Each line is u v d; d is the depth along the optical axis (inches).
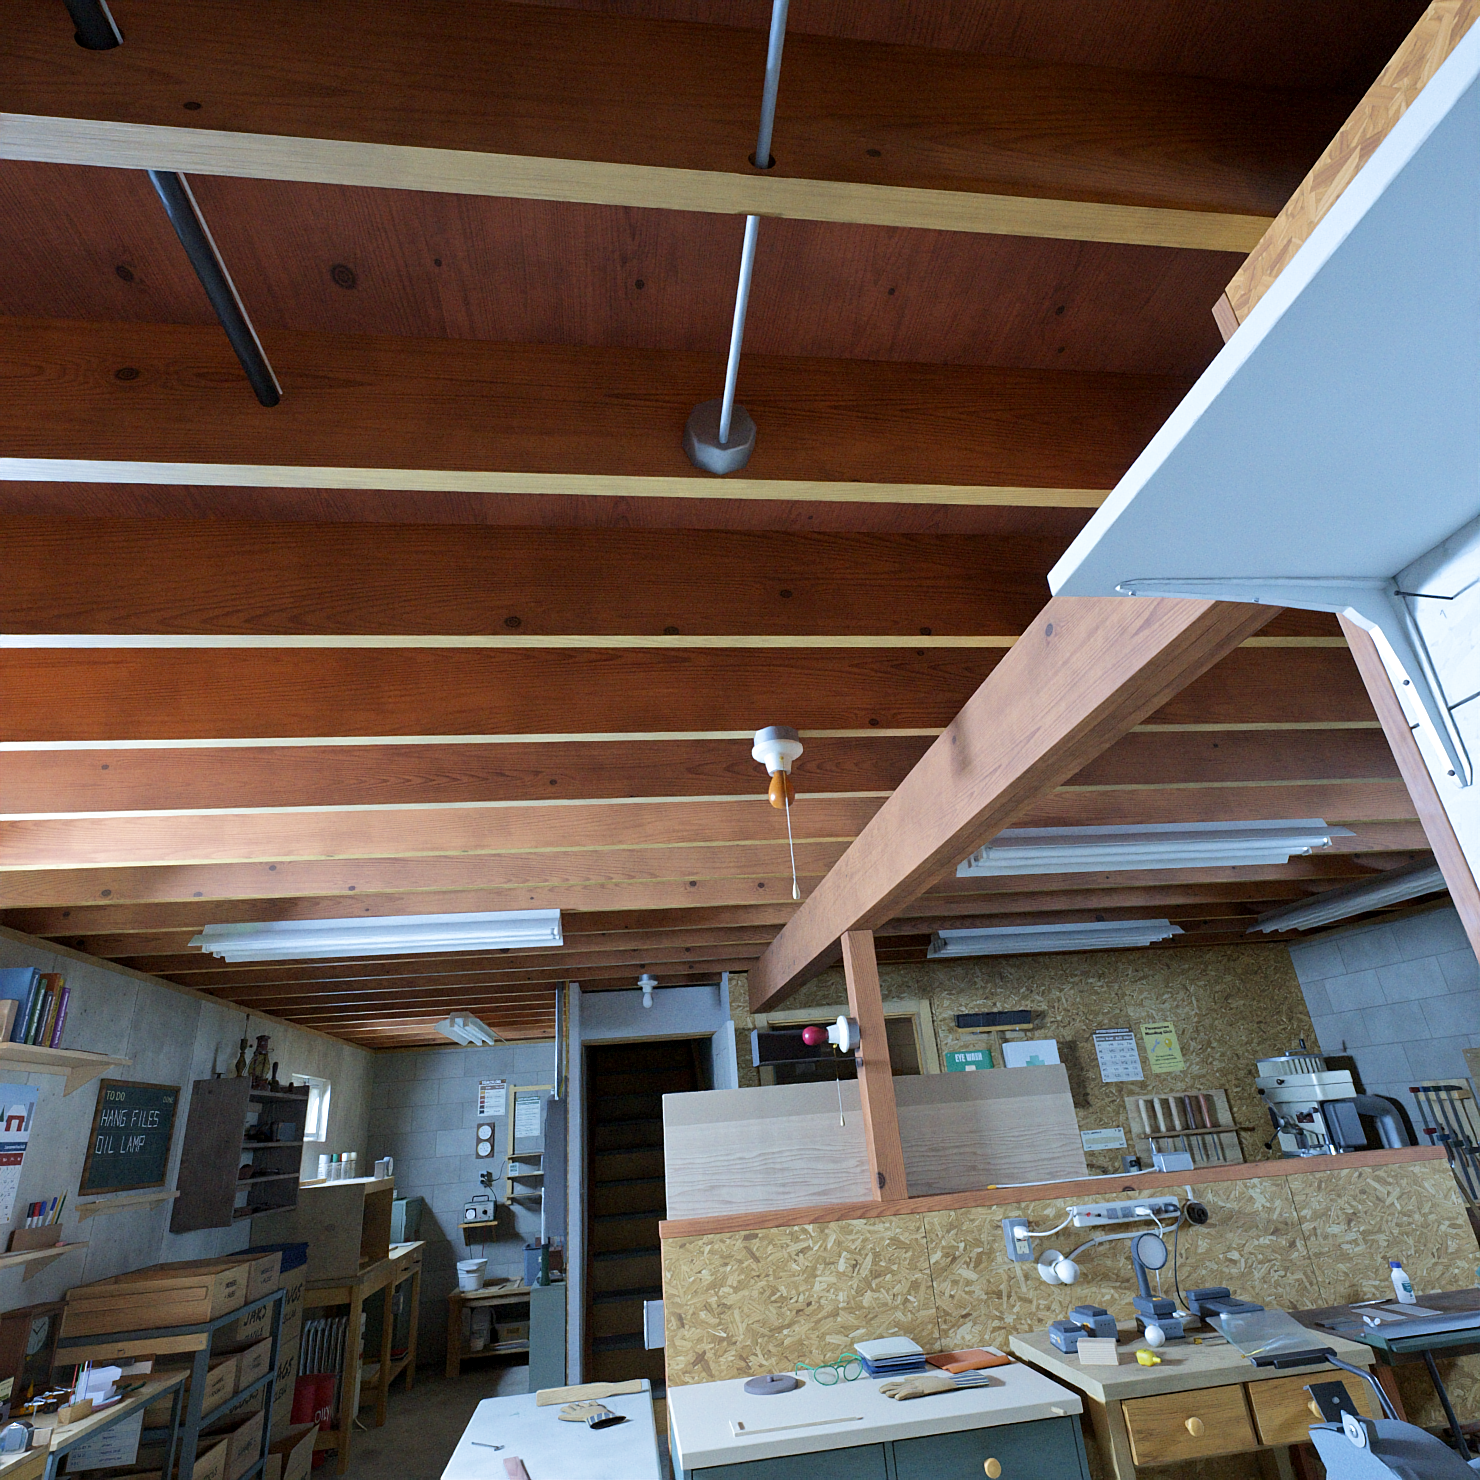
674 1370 92.43
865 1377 89.41
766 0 34.11
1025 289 47.23
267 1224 189.49
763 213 32.52
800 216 32.74
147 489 56.00
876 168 32.25
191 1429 117.75
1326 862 151.35
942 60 35.76
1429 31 27.83
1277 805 117.20
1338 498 25.12
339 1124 250.56
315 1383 183.88
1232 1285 102.97
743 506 62.09
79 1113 129.69
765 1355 94.04
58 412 42.07
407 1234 253.63
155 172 33.08
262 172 29.79
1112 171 34.14
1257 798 117.24
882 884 97.56
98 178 38.29
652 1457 85.95
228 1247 178.16
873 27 35.24
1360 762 102.32
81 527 57.47
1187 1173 107.41
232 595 56.90
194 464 41.94
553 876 116.56
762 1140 106.02
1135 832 110.61
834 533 65.48
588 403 46.67
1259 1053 207.81
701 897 134.35
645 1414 99.08
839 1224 100.14
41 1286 120.47
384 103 30.11
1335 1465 33.24
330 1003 194.97
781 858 121.79
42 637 54.34
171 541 57.92
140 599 55.94
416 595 58.68
